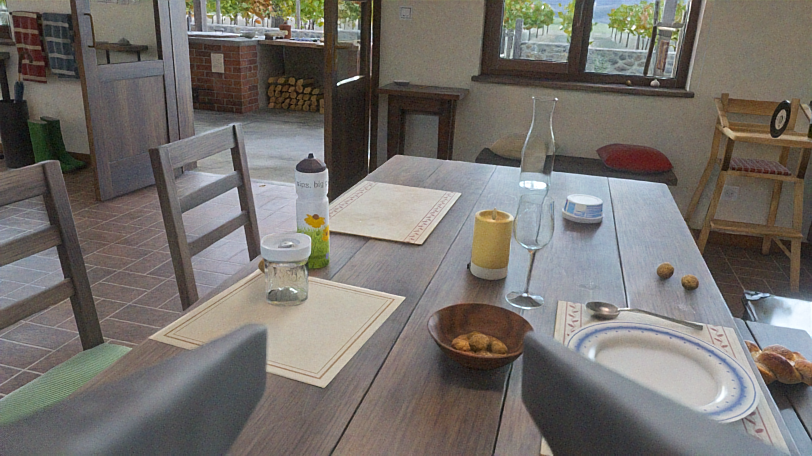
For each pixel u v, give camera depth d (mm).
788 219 3483
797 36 3193
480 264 1164
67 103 4547
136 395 55
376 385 825
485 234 1141
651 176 3276
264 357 96
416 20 3684
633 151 3300
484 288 1130
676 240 1427
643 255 1327
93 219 3527
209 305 1017
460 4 3588
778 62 3253
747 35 3252
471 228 1439
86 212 3634
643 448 52
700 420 53
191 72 7042
